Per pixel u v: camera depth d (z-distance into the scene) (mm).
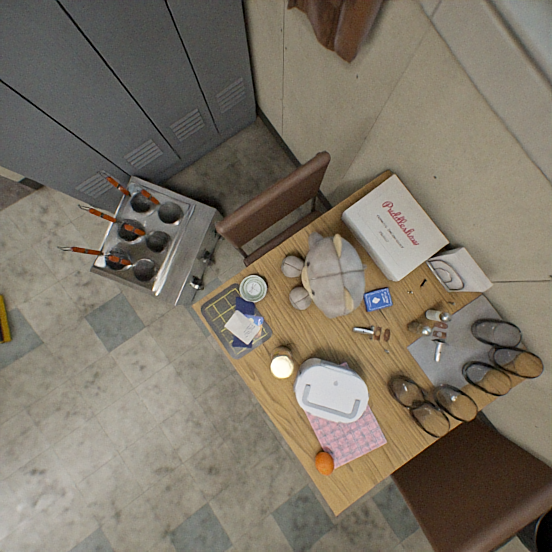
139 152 1227
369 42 620
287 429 787
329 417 678
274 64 1053
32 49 744
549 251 558
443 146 610
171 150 1342
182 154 1418
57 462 1504
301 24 785
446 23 464
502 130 492
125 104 998
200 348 1528
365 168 938
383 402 790
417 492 785
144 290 1298
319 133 1071
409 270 736
